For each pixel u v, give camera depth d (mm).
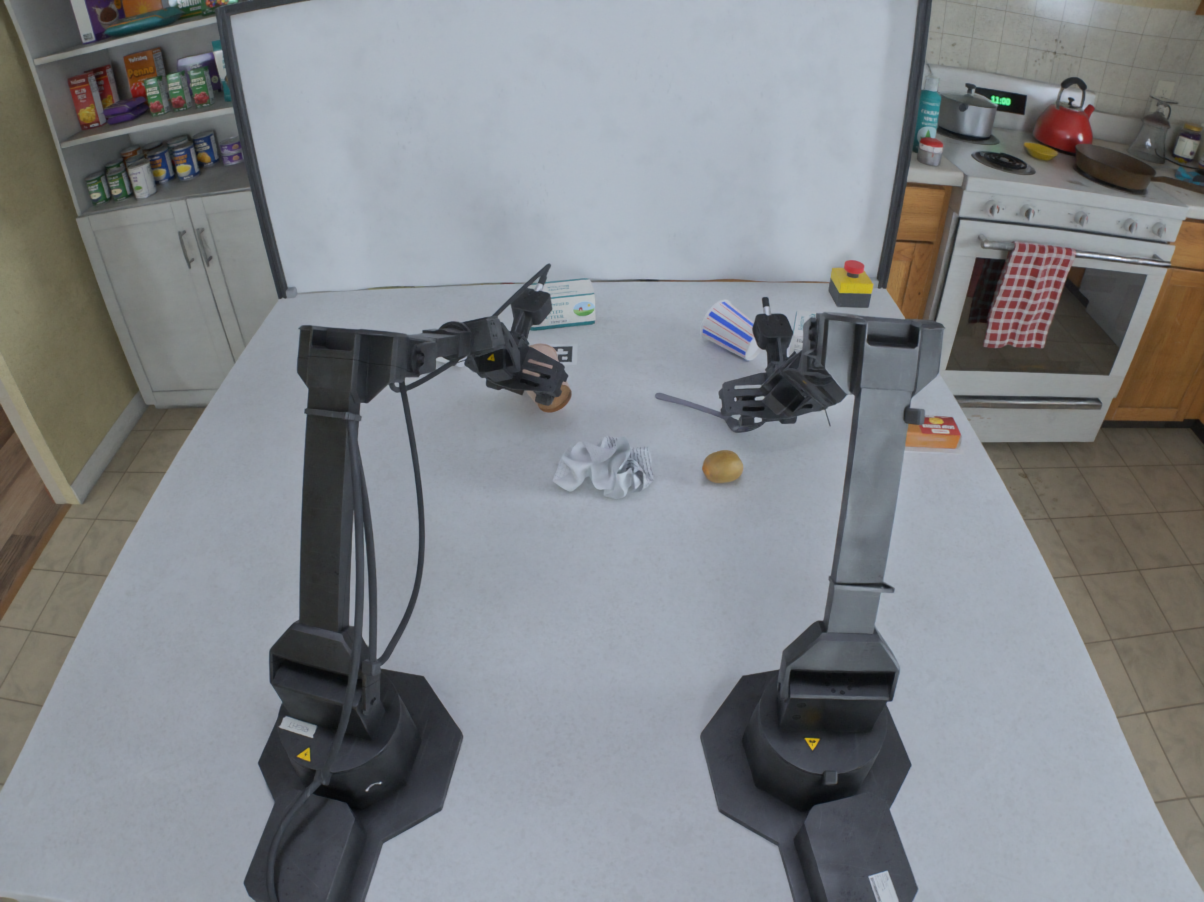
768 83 1203
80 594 1805
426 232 1406
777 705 646
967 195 1639
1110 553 1821
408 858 614
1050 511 1968
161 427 2408
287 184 1334
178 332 2234
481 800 663
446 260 1446
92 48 1624
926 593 837
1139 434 2233
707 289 1436
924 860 586
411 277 1471
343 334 598
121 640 800
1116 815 586
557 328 1331
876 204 1346
